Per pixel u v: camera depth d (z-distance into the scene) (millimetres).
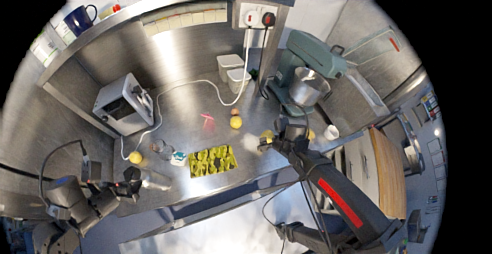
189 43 476
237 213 485
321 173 202
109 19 109
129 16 132
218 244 449
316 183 219
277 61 707
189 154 519
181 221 1130
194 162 508
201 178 495
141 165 516
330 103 517
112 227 1221
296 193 502
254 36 526
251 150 528
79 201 123
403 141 863
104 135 505
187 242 452
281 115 326
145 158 525
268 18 218
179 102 622
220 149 524
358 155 703
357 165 702
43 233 56
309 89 408
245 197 1192
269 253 432
